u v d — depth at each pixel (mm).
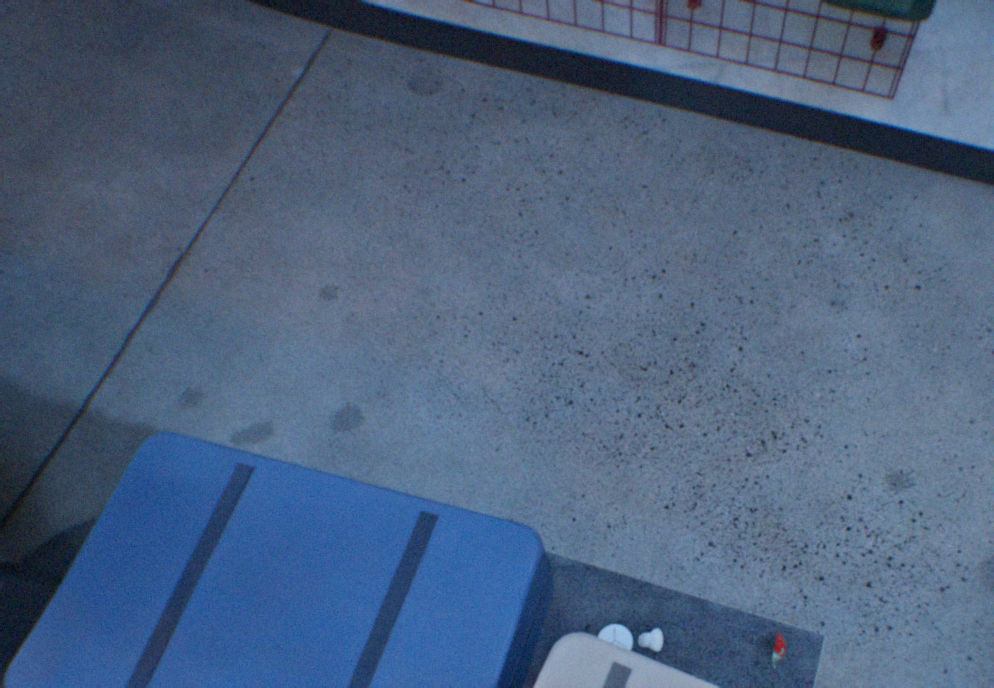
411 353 1841
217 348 1841
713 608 1100
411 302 1894
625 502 1708
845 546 1675
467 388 1808
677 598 1104
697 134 2105
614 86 2134
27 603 1579
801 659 1074
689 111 2134
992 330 1883
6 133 2056
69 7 2213
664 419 1785
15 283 1899
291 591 924
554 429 1772
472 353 1843
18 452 1736
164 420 1769
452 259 1942
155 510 960
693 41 1948
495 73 2183
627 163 2064
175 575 930
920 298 1915
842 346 1862
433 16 2108
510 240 1966
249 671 889
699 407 1797
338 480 978
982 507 1712
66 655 893
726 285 1923
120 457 1734
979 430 1782
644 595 1105
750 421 1785
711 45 1944
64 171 2026
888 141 2031
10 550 1652
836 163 2073
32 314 1869
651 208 2009
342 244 1956
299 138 2087
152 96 2129
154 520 955
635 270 1937
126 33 2199
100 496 1699
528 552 945
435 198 2013
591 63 2090
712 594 1633
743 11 1842
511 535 953
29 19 2187
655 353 1849
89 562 935
